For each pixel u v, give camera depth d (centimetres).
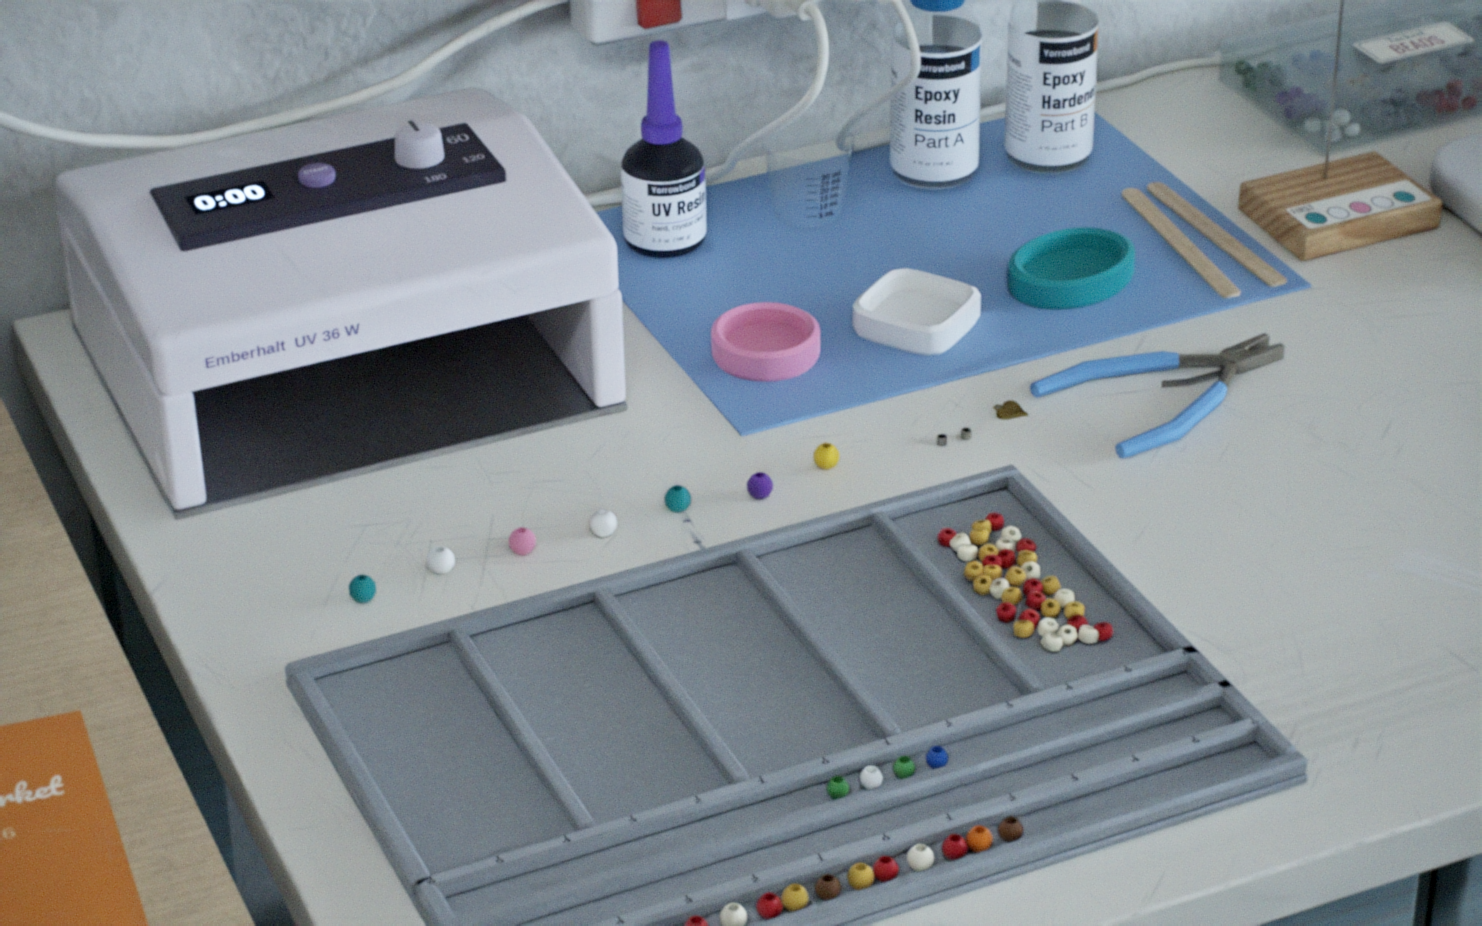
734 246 157.0
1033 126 160.9
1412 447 141.2
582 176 163.4
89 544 162.4
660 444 142.5
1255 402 144.6
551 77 159.8
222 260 138.1
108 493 139.9
